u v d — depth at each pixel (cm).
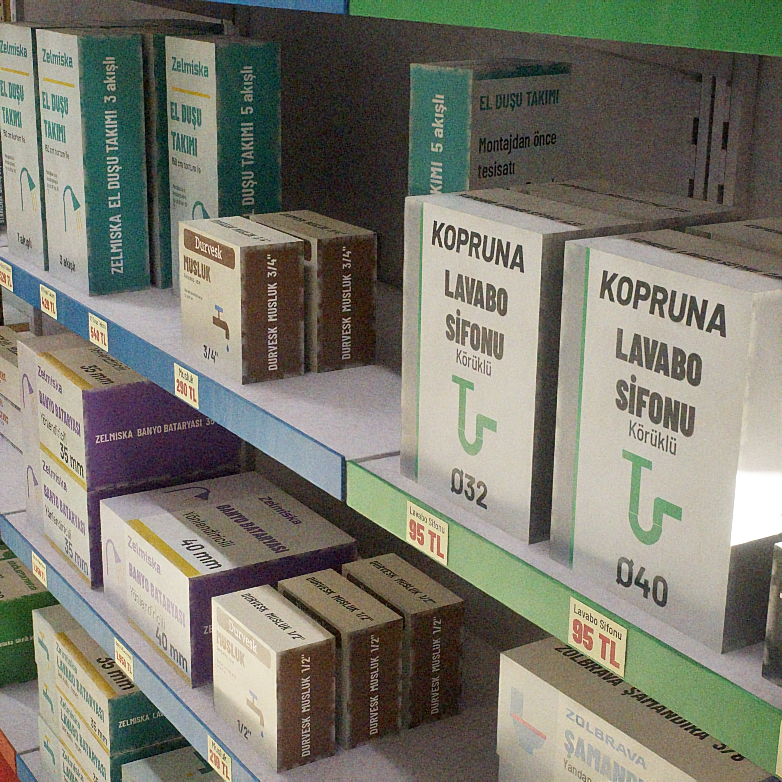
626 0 74.6
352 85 167.2
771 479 77.7
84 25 164.6
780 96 113.1
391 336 141.8
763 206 116.3
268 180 146.2
